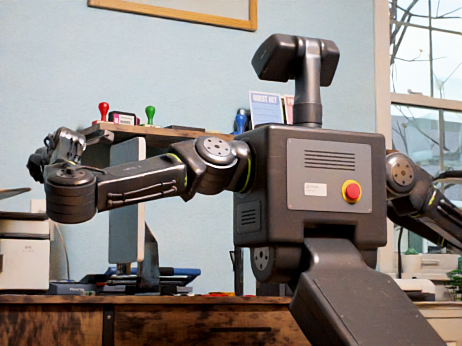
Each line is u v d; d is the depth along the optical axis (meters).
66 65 2.856
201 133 2.800
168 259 2.943
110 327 2.342
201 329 2.460
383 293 1.906
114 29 2.942
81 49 2.884
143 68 2.974
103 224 2.855
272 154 1.969
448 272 3.252
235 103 3.116
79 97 2.864
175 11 3.022
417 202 2.185
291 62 2.127
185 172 1.931
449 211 2.227
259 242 1.980
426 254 3.538
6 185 2.730
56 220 1.807
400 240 3.258
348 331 1.760
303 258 1.978
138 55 2.971
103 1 2.909
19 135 2.764
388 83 3.404
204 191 2.006
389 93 3.401
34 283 2.278
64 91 2.844
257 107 3.014
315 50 2.114
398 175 2.161
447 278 3.394
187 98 3.035
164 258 2.937
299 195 1.983
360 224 2.038
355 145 2.054
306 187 1.991
